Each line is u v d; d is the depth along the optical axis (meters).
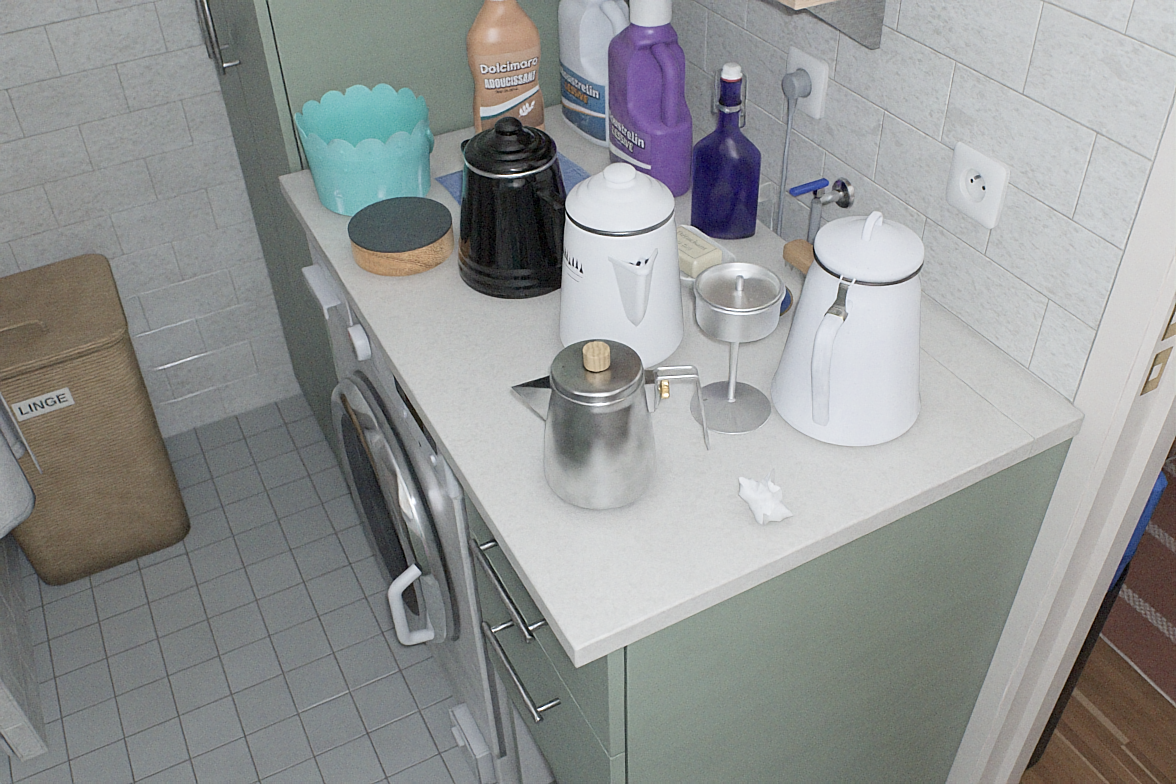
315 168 1.497
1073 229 1.092
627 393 0.991
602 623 0.960
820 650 1.181
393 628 2.072
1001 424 1.149
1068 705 1.895
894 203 1.336
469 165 1.285
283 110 1.573
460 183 1.580
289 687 1.971
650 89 1.472
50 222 2.096
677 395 1.200
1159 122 0.960
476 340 1.288
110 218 2.153
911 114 1.255
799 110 1.450
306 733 1.895
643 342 1.205
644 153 1.487
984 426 1.148
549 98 1.780
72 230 2.127
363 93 1.578
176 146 2.133
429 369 1.248
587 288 1.174
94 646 2.049
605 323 1.189
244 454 2.464
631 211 1.123
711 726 1.160
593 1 1.547
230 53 1.821
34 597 2.146
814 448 1.128
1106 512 1.235
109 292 1.993
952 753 1.601
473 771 1.780
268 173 1.863
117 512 2.122
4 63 1.891
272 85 1.544
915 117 1.250
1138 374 1.083
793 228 1.558
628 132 1.500
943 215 1.263
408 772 1.831
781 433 1.148
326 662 2.012
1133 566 2.132
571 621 0.962
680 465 1.114
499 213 1.290
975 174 1.190
